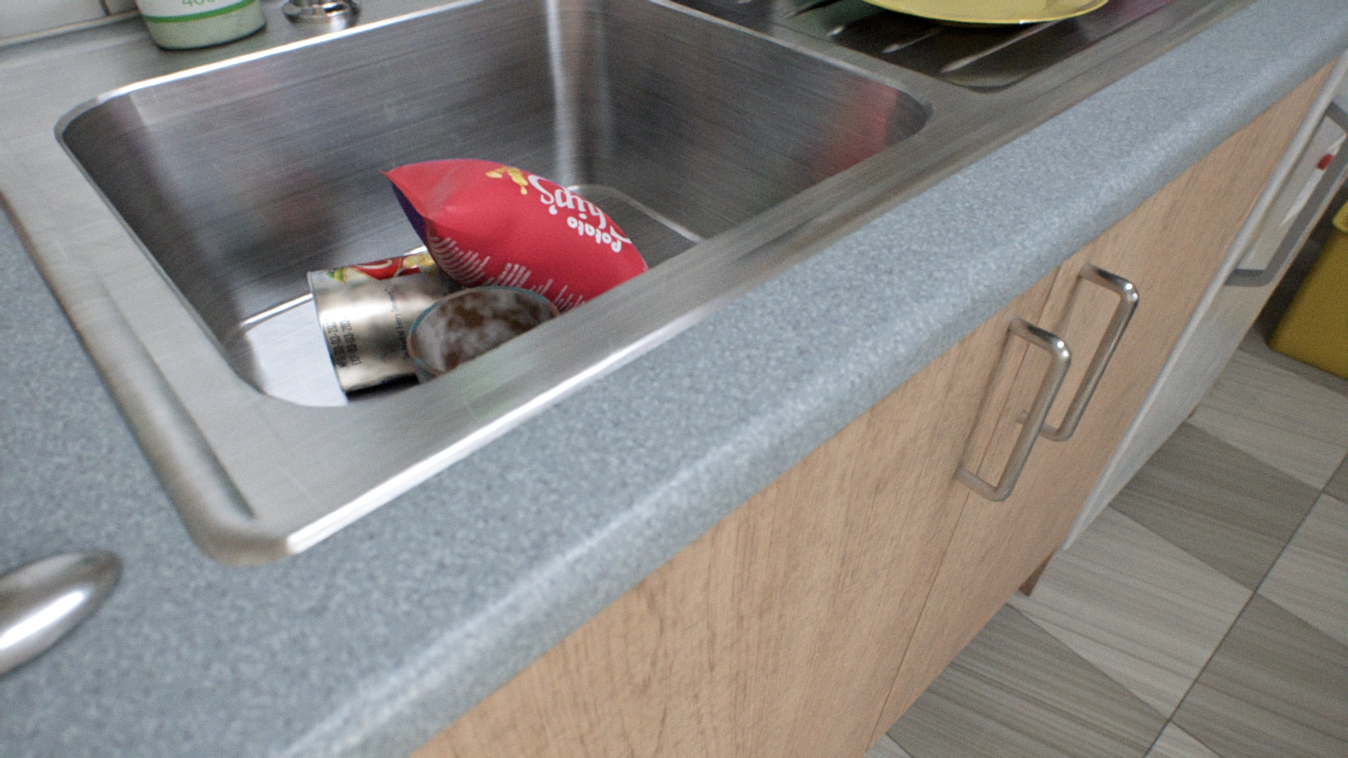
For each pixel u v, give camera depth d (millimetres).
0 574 214
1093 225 386
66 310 309
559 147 694
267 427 263
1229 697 1125
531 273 454
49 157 404
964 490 577
